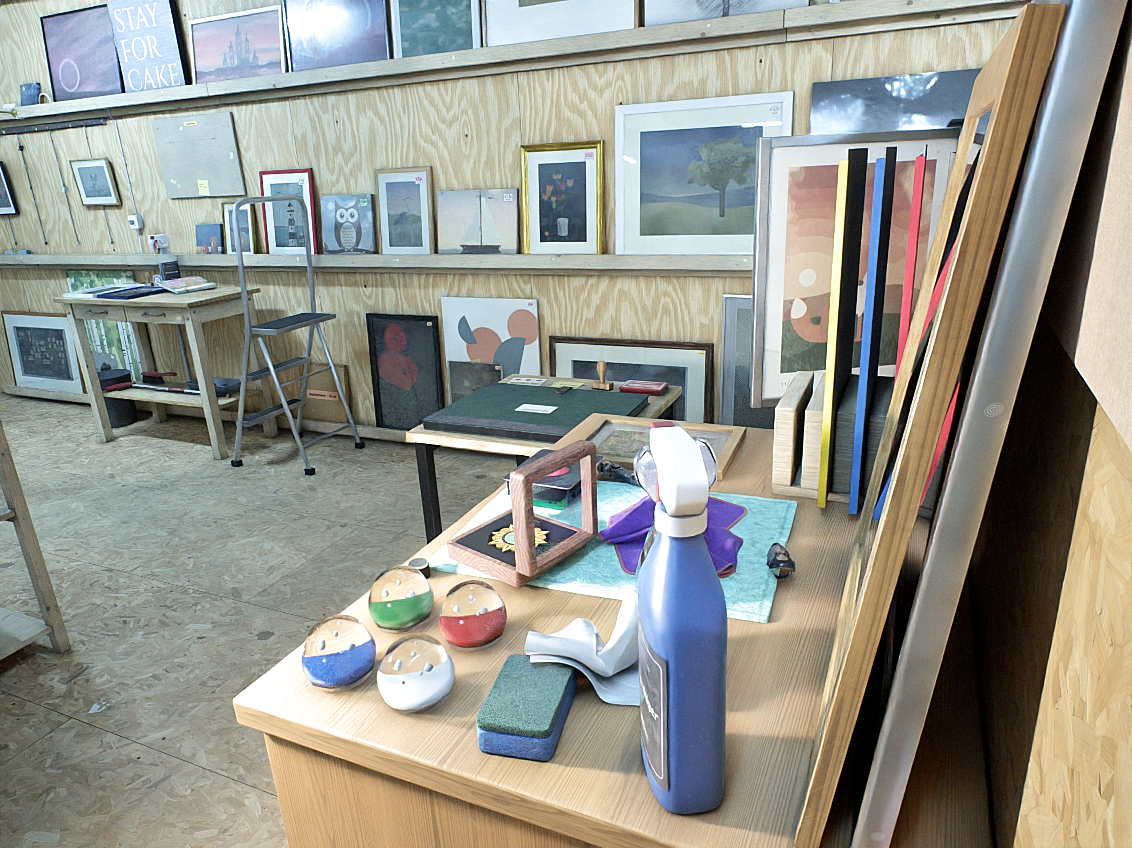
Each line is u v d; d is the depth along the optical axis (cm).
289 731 69.0
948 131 121.9
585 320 329.1
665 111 286.0
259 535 297.8
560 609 82.8
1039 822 40.7
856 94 258.0
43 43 409.7
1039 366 54.9
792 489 106.7
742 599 82.2
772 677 70.3
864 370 91.7
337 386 379.4
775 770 59.7
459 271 344.9
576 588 86.0
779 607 81.1
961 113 246.9
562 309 332.0
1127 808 27.3
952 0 233.9
